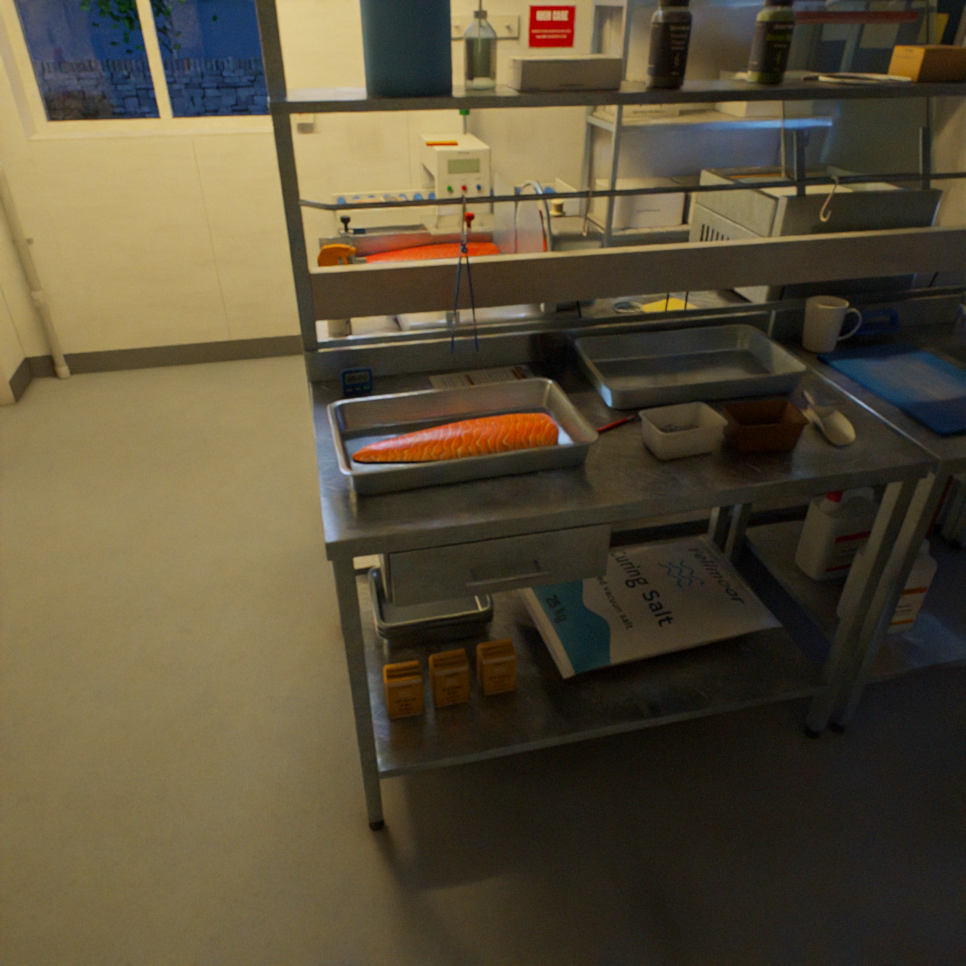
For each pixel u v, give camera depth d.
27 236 3.683
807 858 1.800
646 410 1.623
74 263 3.794
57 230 3.699
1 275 3.749
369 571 2.183
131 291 3.926
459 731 1.839
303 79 3.595
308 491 3.125
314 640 2.405
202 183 3.733
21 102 3.472
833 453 1.620
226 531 2.891
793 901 1.715
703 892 1.732
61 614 2.503
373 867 1.780
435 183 3.548
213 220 3.834
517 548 1.468
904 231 2.111
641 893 1.729
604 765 2.016
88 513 2.990
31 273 3.719
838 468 1.568
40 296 3.783
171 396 3.860
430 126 3.830
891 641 2.098
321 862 1.790
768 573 2.687
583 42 3.784
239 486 3.155
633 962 1.606
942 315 2.250
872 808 1.911
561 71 1.641
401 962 1.605
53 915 1.686
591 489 1.500
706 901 1.714
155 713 2.160
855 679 1.986
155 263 3.880
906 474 1.598
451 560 1.447
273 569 2.701
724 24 3.889
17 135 3.456
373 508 1.444
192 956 1.615
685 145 4.176
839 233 2.092
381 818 1.837
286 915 1.687
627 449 1.632
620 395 1.757
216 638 2.411
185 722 2.133
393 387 1.888
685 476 1.541
